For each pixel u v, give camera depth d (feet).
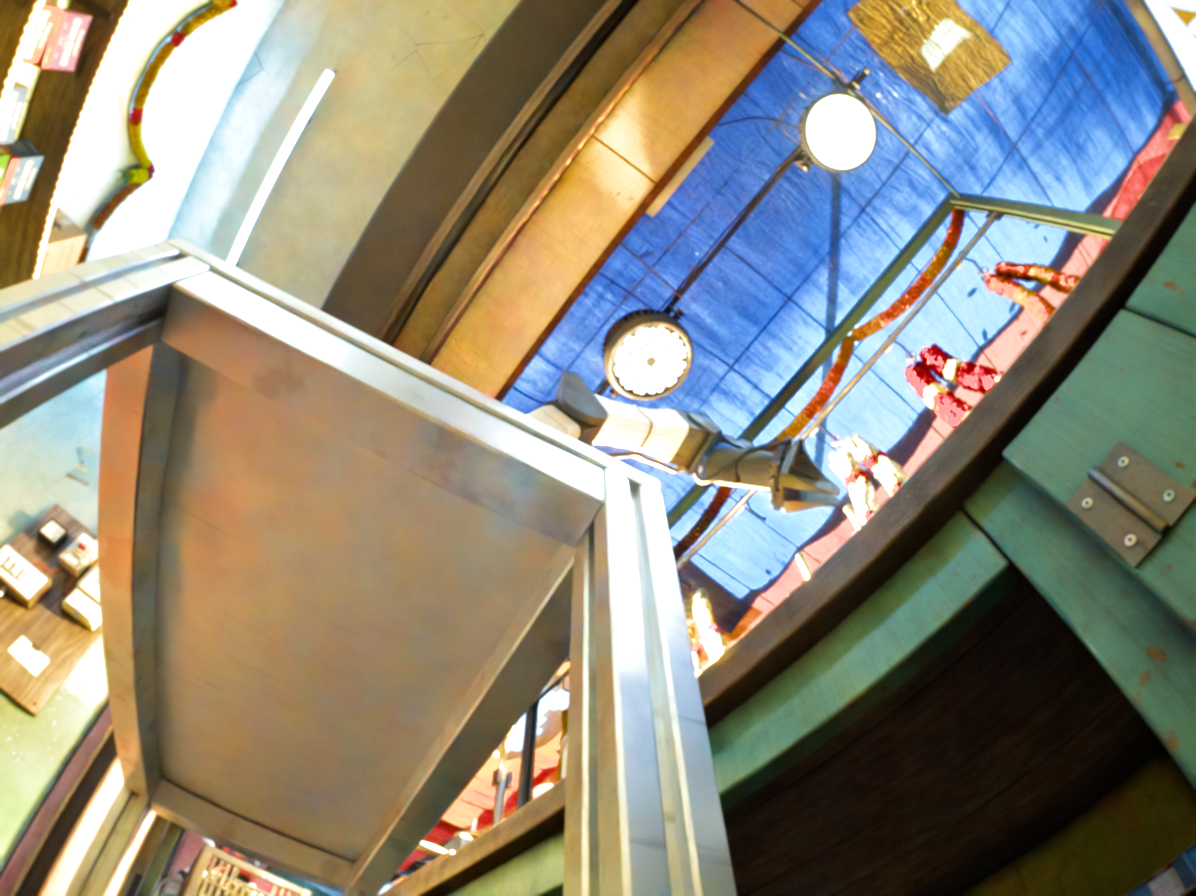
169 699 1.459
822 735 1.070
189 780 1.681
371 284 6.426
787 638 1.207
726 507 8.705
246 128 6.452
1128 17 5.343
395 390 0.952
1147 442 0.700
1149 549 0.617
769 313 7.552
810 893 1.915
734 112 6.428
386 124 6.626
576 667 0.780
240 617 1.294
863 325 6.254
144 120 4.904
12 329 0.497
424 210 6.100
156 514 1.120
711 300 7.370
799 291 7.437
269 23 5.821
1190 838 1.390
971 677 1.324
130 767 1.473
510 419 1.088
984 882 2.104
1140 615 0.626
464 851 1.752
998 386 1.058
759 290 7.406
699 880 0.457
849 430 8.180
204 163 6.587
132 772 1.488
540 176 5.919
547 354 7.781
